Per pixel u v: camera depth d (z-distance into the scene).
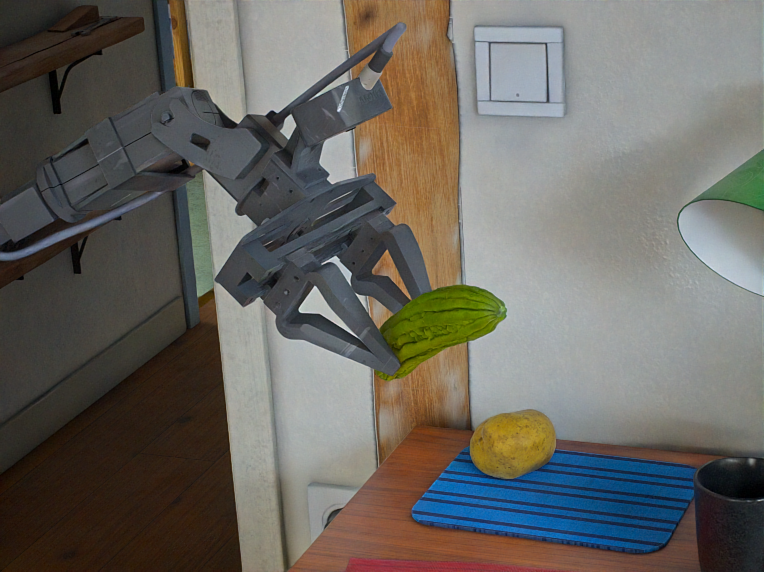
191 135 1.134
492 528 1.547
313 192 1.118
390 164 1.712
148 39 3.977
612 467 1.645
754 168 1.364
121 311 3.944
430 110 1.678
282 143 1.138
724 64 1.568
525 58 1.622
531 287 1.706
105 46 3.523
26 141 3.551
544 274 1.696
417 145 1.695
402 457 1.701
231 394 1.854
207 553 3.159
